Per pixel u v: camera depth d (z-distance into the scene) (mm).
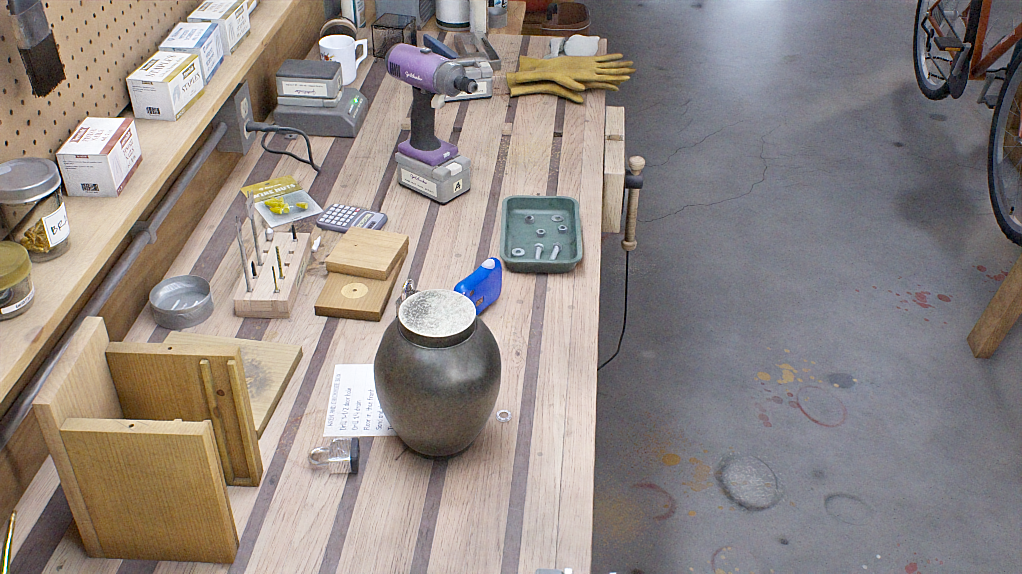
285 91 1892
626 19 4863
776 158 3724
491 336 1176
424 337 1113
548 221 1668
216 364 1084
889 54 4537
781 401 2634
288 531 1133
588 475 1207
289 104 1908
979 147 3809
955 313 2953
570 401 1314
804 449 2490
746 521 2300
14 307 1004
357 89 2093
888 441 2516
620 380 2696
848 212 3414
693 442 2507
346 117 1890
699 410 2603
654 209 3419
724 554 2222
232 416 1130
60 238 1092
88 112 1268
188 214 1617
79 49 1236
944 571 2189
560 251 1595
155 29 1447
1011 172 3652
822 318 2928
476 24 2388
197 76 1423
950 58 4506
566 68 2070
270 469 1210
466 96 2041
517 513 1157
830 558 2216
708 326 2892
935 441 2517
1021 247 3246
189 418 1134
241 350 1364
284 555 1105
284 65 1904
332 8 2514
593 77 2037
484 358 1145
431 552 1110
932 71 4386
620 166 1834
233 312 1464
